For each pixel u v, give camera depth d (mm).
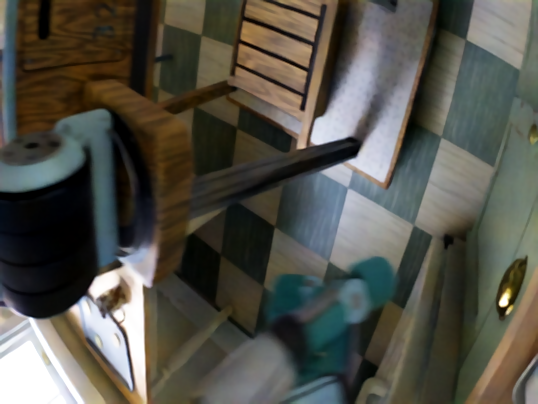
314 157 962
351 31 1099
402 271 1373
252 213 1751
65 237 268
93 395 1445
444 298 886
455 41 1054
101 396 1472
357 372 1617
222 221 1883
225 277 1977
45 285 262
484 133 1070
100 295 1128
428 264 1011
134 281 1126
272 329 142
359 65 1114
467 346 628
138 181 341
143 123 327
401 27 1004
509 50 944
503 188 796
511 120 865
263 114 1373
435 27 980
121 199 374
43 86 336
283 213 1644
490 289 610
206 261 2037
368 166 1182
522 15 878
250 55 1160
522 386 352
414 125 1215
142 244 370
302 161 921
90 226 304
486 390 394
